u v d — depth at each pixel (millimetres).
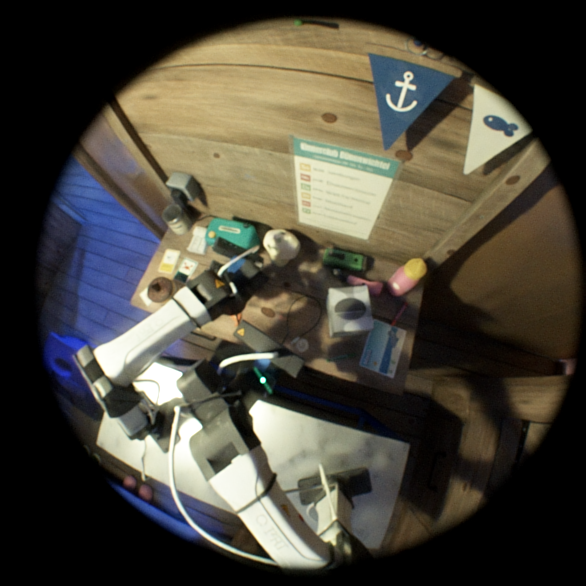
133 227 1696
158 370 711
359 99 344
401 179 467
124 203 1098
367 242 721
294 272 791
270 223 792
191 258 811
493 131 275
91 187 1846
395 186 490
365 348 714
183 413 339
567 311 802
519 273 722
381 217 596
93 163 846
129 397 366
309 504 590
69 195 1834
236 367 1390
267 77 348
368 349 713
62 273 1592
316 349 715
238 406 323
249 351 429
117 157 784
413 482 1155
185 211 834
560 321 919
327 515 397
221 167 596
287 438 653
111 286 1553
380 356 706
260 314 749
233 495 250
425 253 673
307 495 598
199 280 425
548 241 538
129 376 352
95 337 1444
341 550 265
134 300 767
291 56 307
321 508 446
